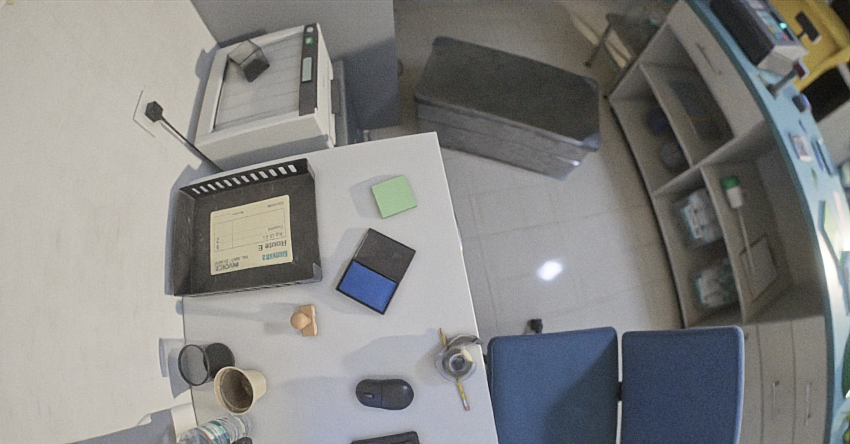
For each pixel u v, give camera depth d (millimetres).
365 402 521
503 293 1330
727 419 389
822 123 1294
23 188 202
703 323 1121
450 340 584
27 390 147
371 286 598
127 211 448
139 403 365
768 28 581
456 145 1490
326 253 629
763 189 1022
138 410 356
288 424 520
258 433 509
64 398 209
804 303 625
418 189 675
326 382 552
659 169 1436
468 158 1519
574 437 739
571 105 1224
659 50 1161
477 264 1366
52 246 257
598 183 1502
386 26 959
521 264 1369
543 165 1431
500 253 1382
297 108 717
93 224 354
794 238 855
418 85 1222
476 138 1387
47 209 251
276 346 568
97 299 339
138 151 488
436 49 1294
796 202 829
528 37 1812
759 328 744
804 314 554
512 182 1487
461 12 1866
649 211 1465
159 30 520
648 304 1317
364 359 569
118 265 406
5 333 139
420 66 1695
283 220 641
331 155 695
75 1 239
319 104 734
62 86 263
